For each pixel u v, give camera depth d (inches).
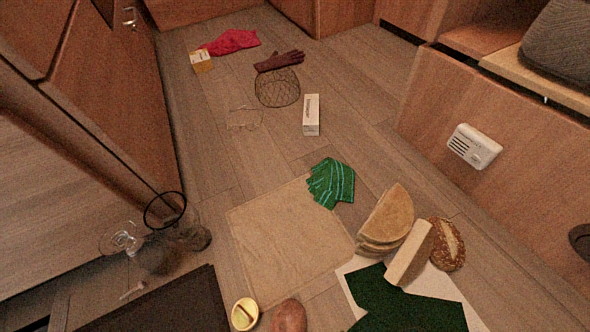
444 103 21.41
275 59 41.09
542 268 18.98
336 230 22.29
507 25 19.58
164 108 30.91
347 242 21.51
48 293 21.55
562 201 16.41
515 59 16.70
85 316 20.08
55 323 19.95
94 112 13.57
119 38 24.86
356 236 21.81
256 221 23.66
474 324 17.22
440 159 24.47
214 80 40.57
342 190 23.70
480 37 18.92
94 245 18.83
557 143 15.35
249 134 31.49
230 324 18.59
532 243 19.45
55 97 11.67
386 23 44.93
